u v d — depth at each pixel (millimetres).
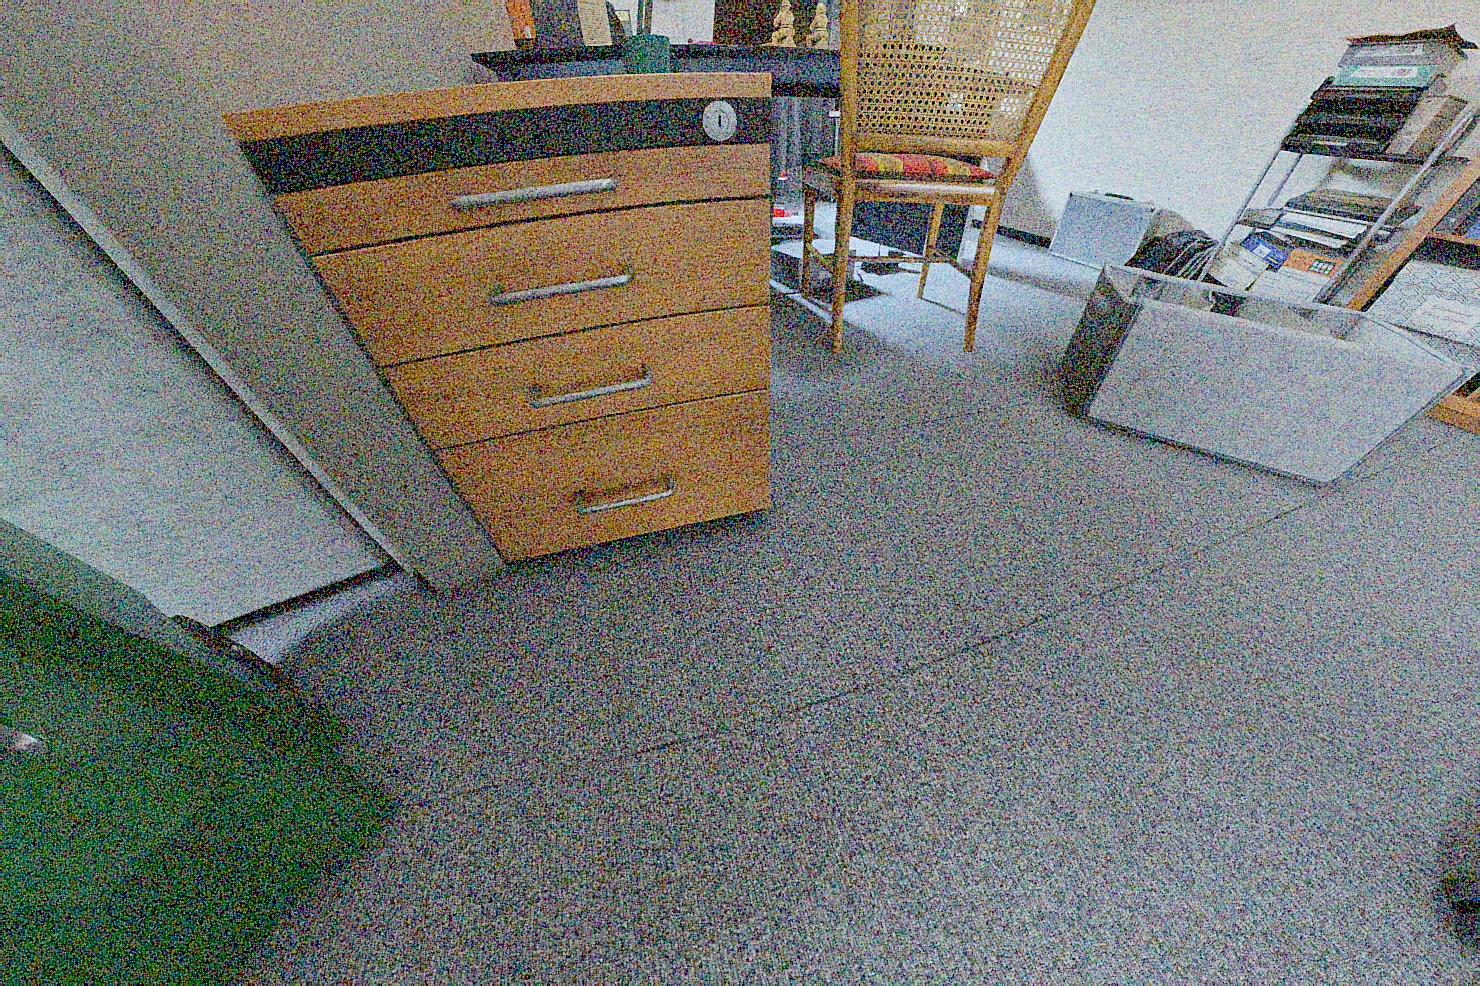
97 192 245
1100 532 698
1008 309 1512
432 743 461
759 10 1202
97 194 245
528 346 419
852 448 882
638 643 570
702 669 544
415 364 393
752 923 349
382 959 317
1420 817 362
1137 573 630
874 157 1008
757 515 748
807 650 562
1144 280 971
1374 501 734
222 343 332
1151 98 1660
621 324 438
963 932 337
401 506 516
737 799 429
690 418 540
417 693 506
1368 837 356
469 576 639
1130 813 396
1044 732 466
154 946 248
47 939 201
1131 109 1739
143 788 182
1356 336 792
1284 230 1231
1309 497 749
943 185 963
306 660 531
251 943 308
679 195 367
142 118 238
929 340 1281
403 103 267
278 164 264
